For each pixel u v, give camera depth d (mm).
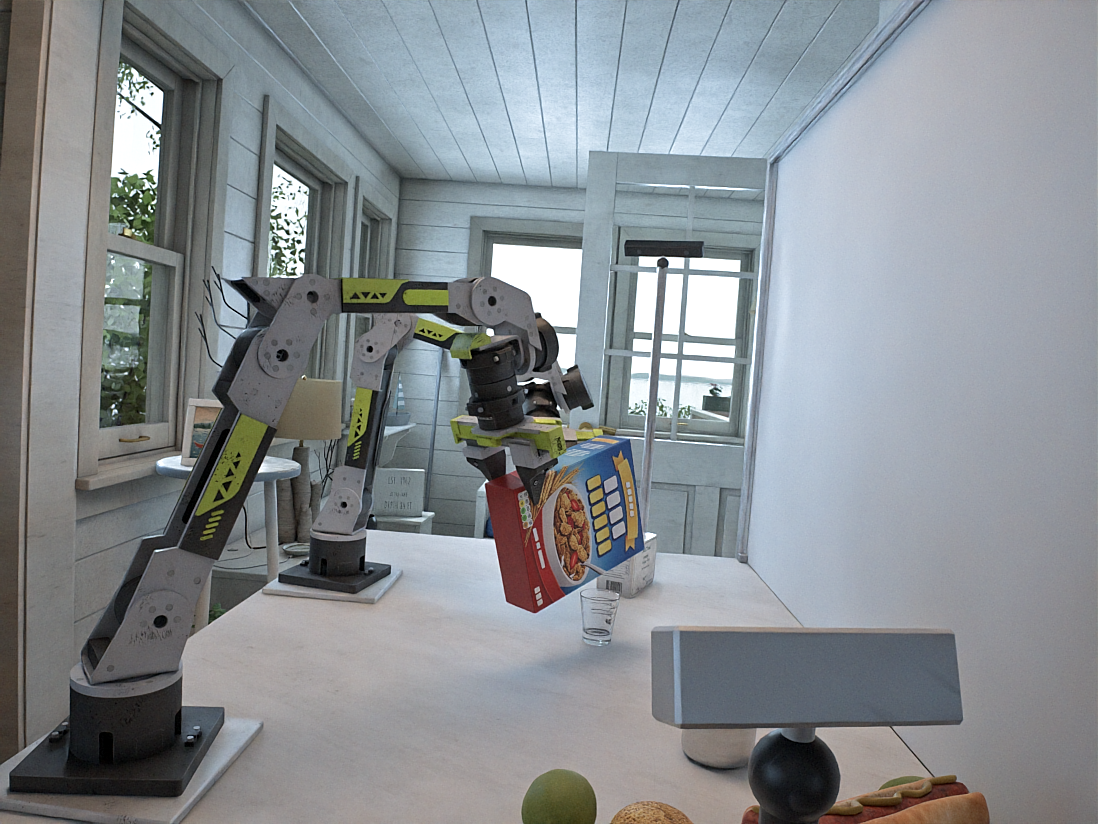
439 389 4276
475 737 795
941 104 863
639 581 1372
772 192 1647
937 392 833
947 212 835
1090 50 592
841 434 1134
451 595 1286
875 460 996
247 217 2387
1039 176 659
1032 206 668
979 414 739
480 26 2278
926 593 822
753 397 1669
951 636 226
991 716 673
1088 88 593
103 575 1754
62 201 1489
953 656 225
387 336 1240
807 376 1327
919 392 878
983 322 743
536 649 1064
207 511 684
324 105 2986
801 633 220
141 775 625
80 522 1656
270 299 707
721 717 210
